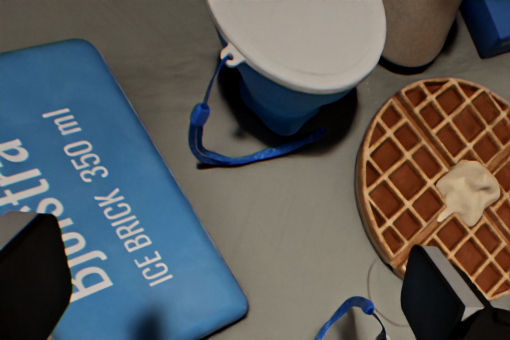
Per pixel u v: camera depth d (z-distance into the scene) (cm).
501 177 35.8
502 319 9.2
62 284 9.9
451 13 29.0
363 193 30.1
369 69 22.6
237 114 28.4
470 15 35.4
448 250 32.7
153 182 23.2
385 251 30.8
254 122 28.8
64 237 21.5
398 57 31.4
